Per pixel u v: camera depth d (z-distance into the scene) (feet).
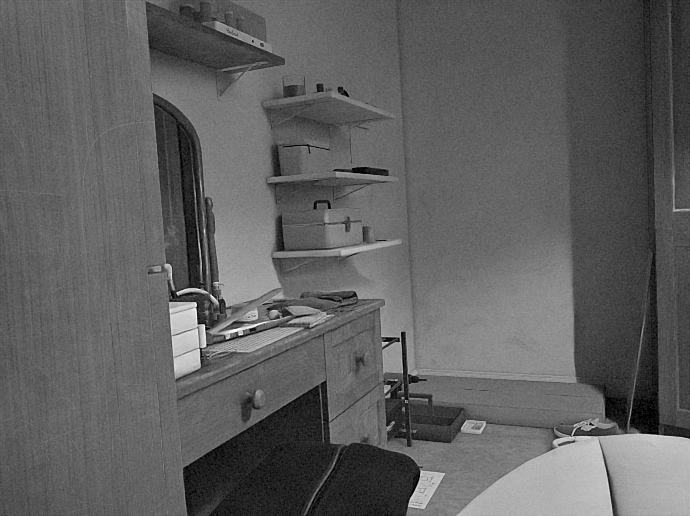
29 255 0.950
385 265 10.411
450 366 11.487
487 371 11.210
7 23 0.925
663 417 8.245
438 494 7.195
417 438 8.924
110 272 1.100
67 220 1.017
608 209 10.143
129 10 1.168
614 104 9.967
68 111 1.024
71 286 1.021
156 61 5.356
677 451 1.056
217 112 6.155
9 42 0.927
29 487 0.939
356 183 8.215
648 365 10.105
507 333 11.001
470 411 9.529
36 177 0.965
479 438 8.859
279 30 7.330
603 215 10.182
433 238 11.402
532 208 10.634
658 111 7.940
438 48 11.051
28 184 0.951
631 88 9.845
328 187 8.454
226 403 3.635
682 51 7.667
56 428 0.987
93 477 1.053
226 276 6.227
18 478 0.923
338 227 6.994
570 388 10.000
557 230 10.499
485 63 10.739
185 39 5.072
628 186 9.990
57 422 0.989
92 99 1.072
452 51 10.954
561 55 10.226
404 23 11.264
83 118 1.053
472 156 10.975
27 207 0.949
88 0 1.069
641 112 9.818
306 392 4.943
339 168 8.802
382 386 5.974
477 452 8.358
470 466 7.920
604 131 10.063
